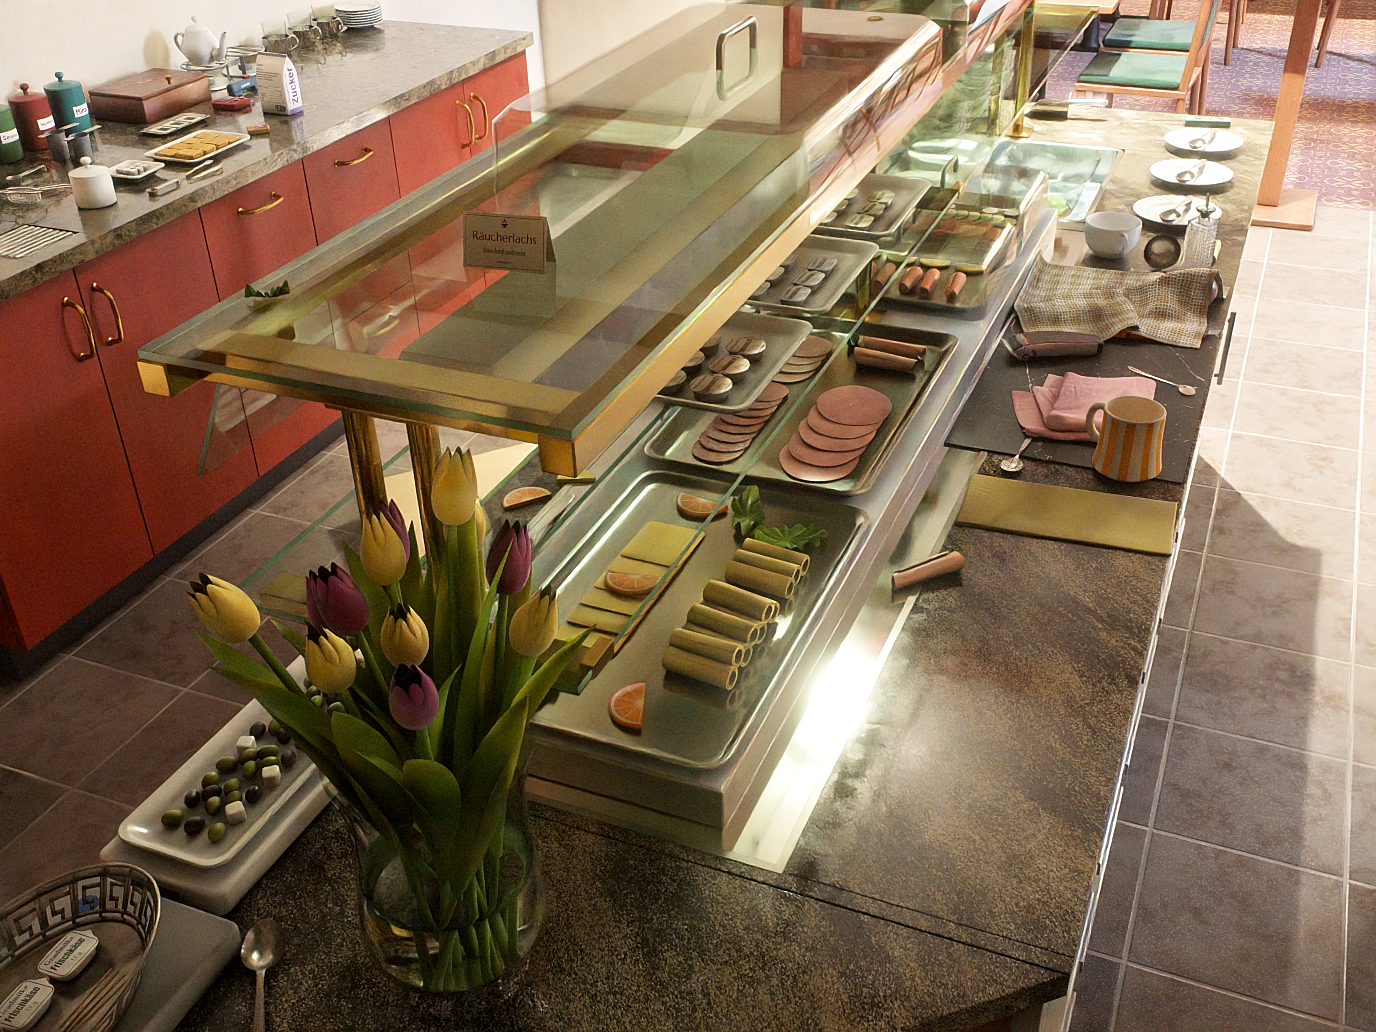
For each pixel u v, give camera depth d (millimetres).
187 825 1349
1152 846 2572
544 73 5943
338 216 3714
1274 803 2659
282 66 3621
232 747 1463
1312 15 4942
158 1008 1189
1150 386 2145
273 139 3502
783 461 1903
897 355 2169
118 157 3404
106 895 1267
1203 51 5458
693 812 1393
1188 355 2267
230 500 3616
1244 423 3933
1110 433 1906
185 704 2997
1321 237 5111
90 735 2920
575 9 5740
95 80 3743
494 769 1065
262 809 1384
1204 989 2300
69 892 1259
